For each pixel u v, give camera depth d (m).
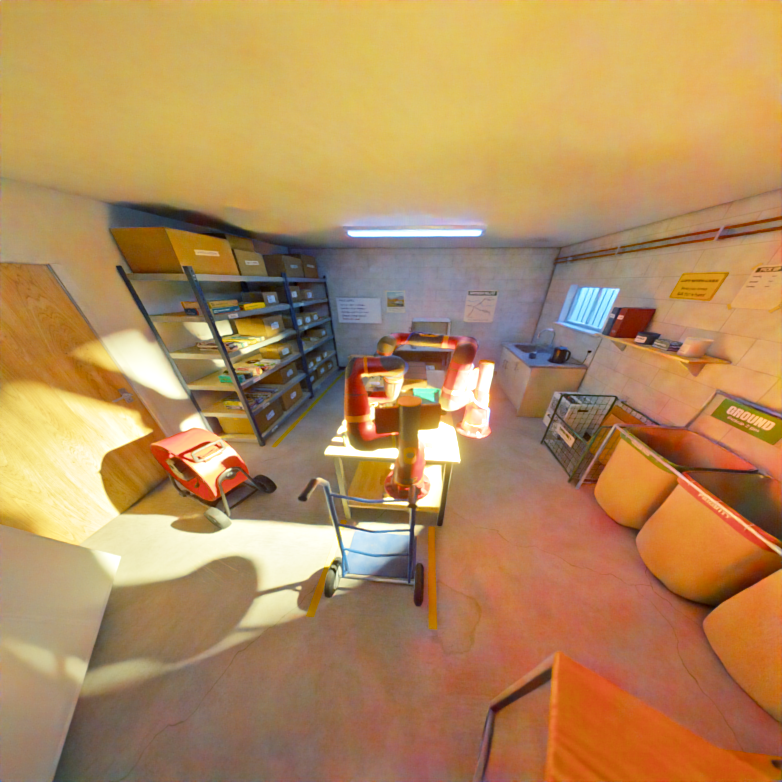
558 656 0.556
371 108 0.715
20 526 1.328
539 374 2.776
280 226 2.252
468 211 1.738
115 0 0.444
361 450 1.023
